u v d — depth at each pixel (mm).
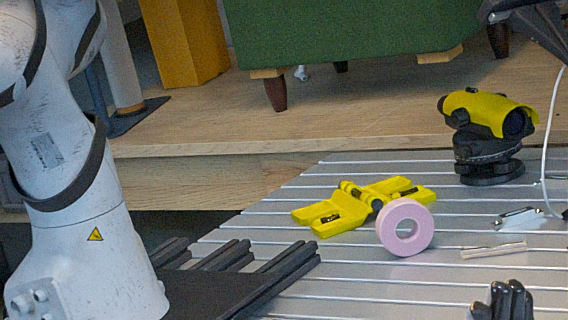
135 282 1590
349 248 1794
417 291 1610
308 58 2470
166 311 1626
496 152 1871
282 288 1706
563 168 1890
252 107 2679
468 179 1907
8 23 1424
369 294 1635
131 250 1588
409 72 2649
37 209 1542
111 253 1566
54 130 1491
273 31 2482
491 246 1687
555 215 1675
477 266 1642
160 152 2585
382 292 1631
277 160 2471
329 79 2746
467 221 1786
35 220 1560
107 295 1572
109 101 3587
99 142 1540
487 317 948
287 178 2476
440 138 2231
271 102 2590
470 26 2379
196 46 2948
